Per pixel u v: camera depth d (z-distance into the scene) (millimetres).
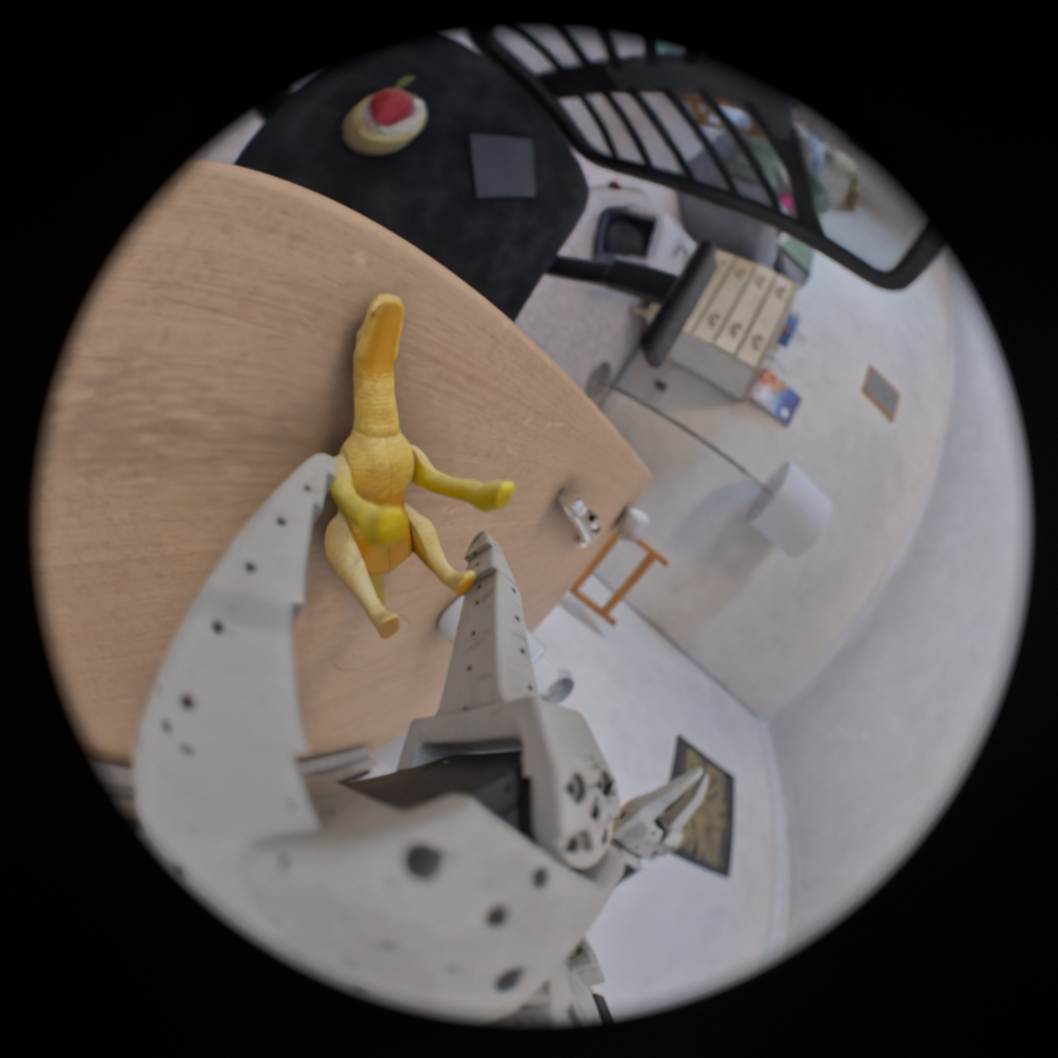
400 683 243
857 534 936
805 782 523
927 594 395
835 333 820
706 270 250
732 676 1377
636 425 1662
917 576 515
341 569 67
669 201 700
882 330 538
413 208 155
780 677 1194
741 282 837
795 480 900
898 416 639
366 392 56
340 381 60
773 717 1144
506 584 79
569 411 158
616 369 1596
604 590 1732
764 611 1291
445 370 84
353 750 277
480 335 83
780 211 100
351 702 185
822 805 323
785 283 693
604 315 1143
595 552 577
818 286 776
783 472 1113
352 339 54
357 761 269
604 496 340
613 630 1361
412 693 296
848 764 370
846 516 982
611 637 1293
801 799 457
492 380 102
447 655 294
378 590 106
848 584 969
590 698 866
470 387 97
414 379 78
